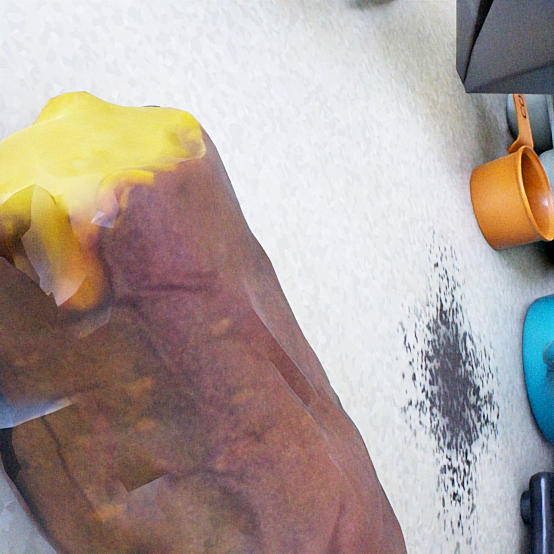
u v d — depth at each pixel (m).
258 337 0.161
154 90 0.250
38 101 0.217
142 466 0.156
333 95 0.326
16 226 0.153
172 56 0.260
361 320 0.302
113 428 0.156
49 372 0.155
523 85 0.057
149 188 0.151
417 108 0.380
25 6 0.221
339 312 0.293
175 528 0.156
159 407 0.155
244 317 0.159
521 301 0.423
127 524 0.157
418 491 0.306
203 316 0.155
